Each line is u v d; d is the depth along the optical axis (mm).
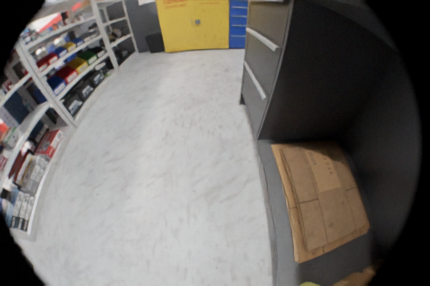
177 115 1151
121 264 512
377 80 359
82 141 1055
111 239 593
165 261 543
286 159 653
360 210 424
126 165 888
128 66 2044
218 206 714
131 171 860
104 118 1219
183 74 1606
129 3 1592
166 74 1647
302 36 319
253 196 732
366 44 254
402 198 238
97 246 556
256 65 667
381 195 379
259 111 711
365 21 131
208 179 811
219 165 862
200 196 752
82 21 893
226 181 797
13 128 466
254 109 795
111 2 1322
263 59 561
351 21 214
